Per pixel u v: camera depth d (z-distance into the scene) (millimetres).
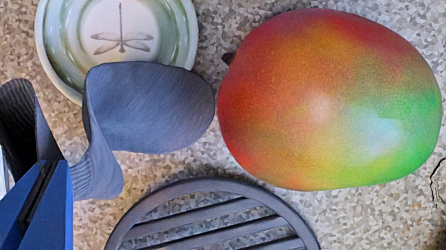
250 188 314
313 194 330
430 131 256
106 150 255
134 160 331
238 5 311
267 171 260
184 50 300
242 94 248
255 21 313
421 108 246
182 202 334
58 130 329
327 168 248
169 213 336
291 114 237
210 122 321
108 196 278
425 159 268
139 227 322
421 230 331
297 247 320
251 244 338
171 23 304
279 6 310
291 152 244
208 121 319
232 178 319
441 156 323
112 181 261
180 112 306
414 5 307
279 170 255
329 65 234
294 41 240
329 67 234
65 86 301
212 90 309
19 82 204
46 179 171
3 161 332
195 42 293
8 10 317
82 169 209
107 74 293
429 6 307
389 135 241
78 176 204
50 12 298
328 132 237
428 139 258
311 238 318
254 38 256
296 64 236
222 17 313
